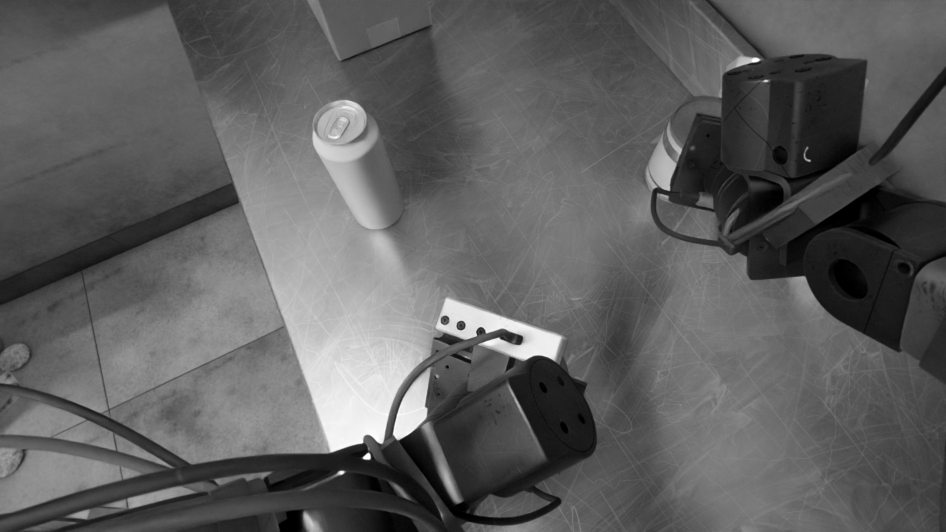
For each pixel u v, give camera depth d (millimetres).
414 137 661
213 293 1504
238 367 1411
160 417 1365
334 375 541
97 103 1130
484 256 589
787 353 530
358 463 141
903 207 262
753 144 297
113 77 1098
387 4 674
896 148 482
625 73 689
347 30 679
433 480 258
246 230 1585
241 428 1345
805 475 484
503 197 620
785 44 541
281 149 662
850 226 261
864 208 300
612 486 487
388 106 683
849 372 520
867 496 474
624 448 500
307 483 253
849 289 275
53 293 1525
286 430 1338
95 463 1325
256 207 628
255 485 204
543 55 708
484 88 689
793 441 496
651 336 544
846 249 255
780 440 497
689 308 554
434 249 596
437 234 603
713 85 626
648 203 608
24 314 1502
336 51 701
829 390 514
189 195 1500
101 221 1426
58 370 1429
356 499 146
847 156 283
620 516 476
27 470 1325
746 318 547
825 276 275
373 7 668
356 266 591
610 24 726
